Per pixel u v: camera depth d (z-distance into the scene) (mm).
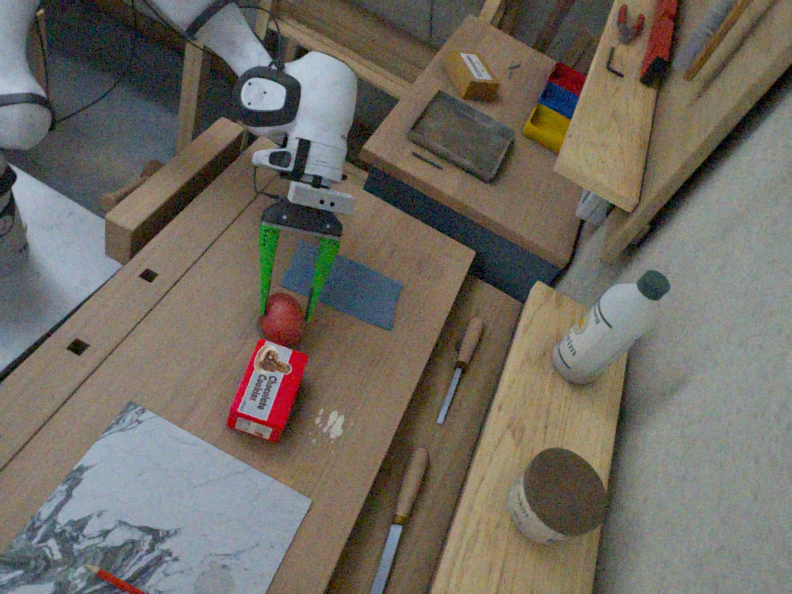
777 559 394
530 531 548
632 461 633
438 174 1302
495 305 1304
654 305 607
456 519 561
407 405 1015
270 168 938
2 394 816
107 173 2220
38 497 759
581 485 546
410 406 1087
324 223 965
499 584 524
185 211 1099
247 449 881
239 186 1178
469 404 1131
